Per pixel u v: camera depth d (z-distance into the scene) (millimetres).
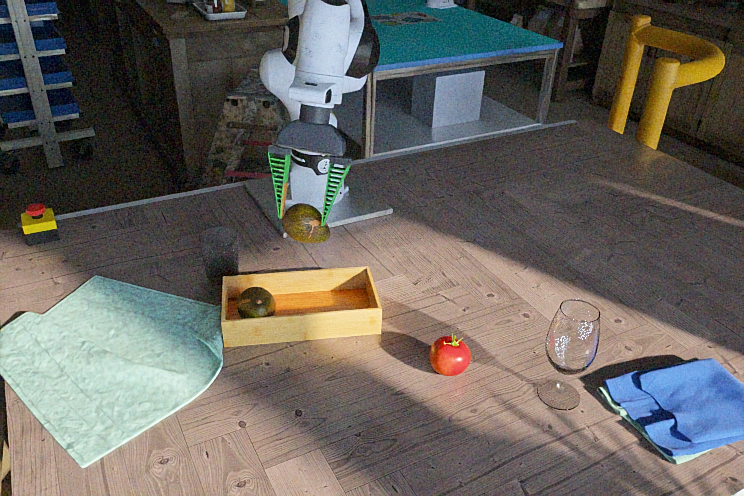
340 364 1182
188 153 3409
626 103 2996
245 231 1575
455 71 3850
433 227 1620
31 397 1084
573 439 1048
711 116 4163
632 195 1808
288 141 1163
